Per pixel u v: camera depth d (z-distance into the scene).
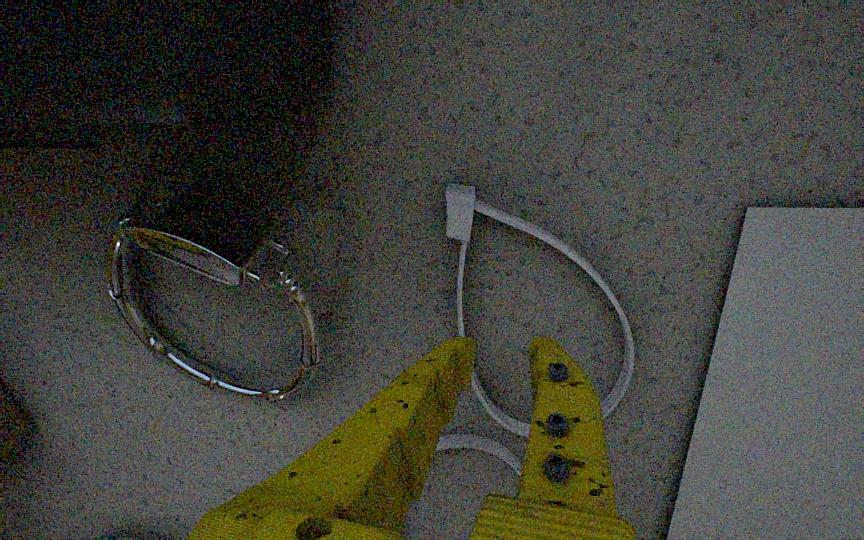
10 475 0.192
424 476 0.098
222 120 0.068
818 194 0.116
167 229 0.115
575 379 0.093
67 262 0.149
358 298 0.142
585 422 0.081
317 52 0.098
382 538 0.053
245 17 0.067
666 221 0.123
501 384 0.148
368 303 0.142
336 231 0.135
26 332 0.162
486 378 0.148
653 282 0.130
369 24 0.113
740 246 0.121
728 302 0.127
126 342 0.159
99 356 0.162
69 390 0.170
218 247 0.116
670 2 0.104
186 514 0.189
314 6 0.095
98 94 0.064
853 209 0.115
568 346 0.140
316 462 0.083
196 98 0.064
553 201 0.124
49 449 0.183
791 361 0.131
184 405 0.167
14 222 0.146
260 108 0.076
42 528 0.203
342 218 0.133
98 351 0.162
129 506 0.191
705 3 0.104
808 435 0.139
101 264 0.148
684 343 0.136
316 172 0.129
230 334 0.153
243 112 0.071
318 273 0.140
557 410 0.085
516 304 0.137
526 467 0.074
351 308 0.144
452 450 0.161
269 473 0.175
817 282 0.122
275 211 0.134
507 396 0.150
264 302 0.146
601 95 0.113
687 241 0.124
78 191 0.139
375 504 0.080
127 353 0.161
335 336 0.148
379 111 0.121
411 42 0.113
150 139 0.070
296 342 0.151
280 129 0.125
